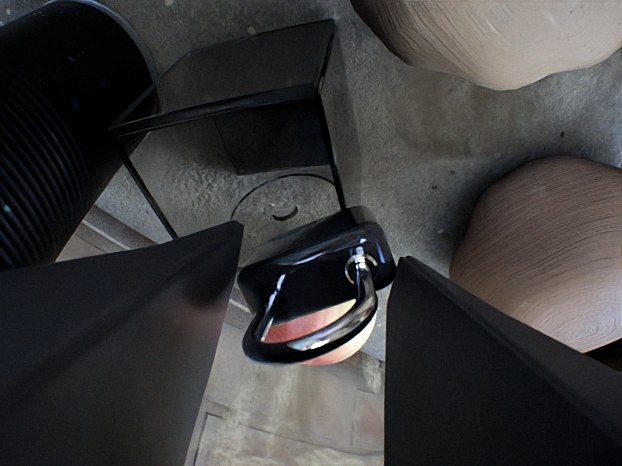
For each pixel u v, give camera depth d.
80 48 0.127
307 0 0.144
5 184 0.091
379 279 0.068
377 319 0.323
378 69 0.164
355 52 0.160
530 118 0.170
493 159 0.191
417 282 0.060
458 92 0.167
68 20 0.128
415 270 0.063
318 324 0.208
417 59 0.112
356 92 0.174
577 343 0.167
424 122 0.181
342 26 0.151
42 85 0.108
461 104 0.171
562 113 0.164
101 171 0.144
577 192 0.147
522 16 0.083
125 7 0.150
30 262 0.105
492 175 0.199
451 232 0.235
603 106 0.156
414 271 0.063
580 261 0.136
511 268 0.157
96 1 0.146
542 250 0.149
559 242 0.144
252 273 0.070
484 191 0.189
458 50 0.097
